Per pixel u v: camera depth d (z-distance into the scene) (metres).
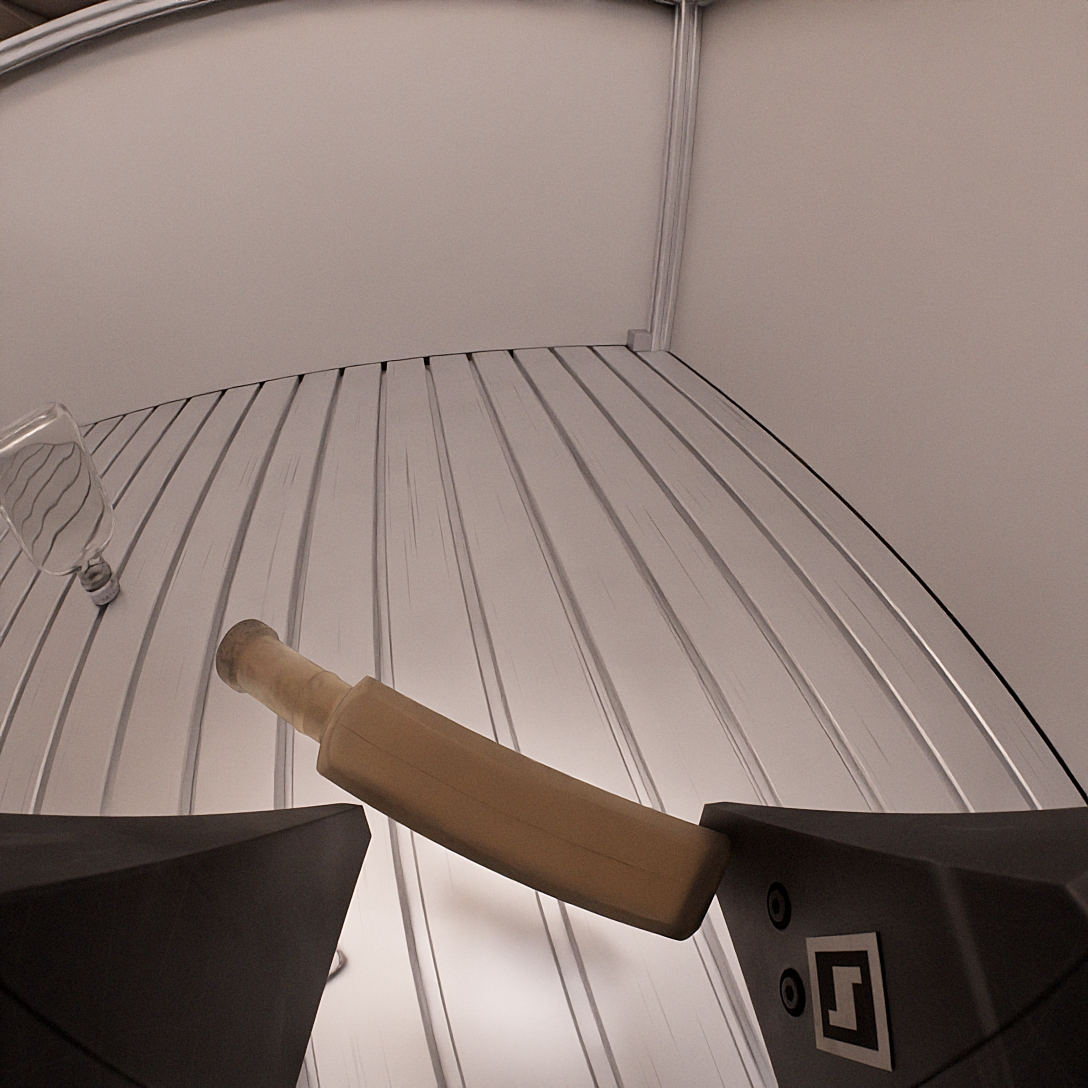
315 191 0.472
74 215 0.363
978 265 0.229
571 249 0.608
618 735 0.261
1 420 0.470
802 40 0.280
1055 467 0.210
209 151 0.391
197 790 0.202
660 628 0.305
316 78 0.377
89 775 0.191
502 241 0.580
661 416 0.541
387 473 0.429
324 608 0.307
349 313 0.589
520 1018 0.140
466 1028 0.135
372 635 0.293
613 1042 0.132
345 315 0.589
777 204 0.412
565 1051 0.129
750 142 0.412
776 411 0.506
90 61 0.249
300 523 0.373
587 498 0.408
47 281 0.396
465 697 0.264
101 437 0.506
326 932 0.068
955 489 0.299
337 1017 0.131
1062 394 0.194
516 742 0.245
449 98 0.438
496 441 0.475
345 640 0.288
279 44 0.332
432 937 0.166
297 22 0.320
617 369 0.638
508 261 0.600
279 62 0.348
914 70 0.200
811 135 0.330
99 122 0.304
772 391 0.505
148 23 0.251
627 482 0.428
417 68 0.403
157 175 0.383
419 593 0.322
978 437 0.269
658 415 0.548
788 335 0.458
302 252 0.518
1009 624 0.257
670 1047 0.128
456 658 0.284
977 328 0.247
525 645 0.293
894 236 0.292
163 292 0.481
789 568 0.351
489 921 0.173
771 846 0.066
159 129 0.346
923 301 0.288
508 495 0.407
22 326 0.412
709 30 0.385
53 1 0.292
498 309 0.641
